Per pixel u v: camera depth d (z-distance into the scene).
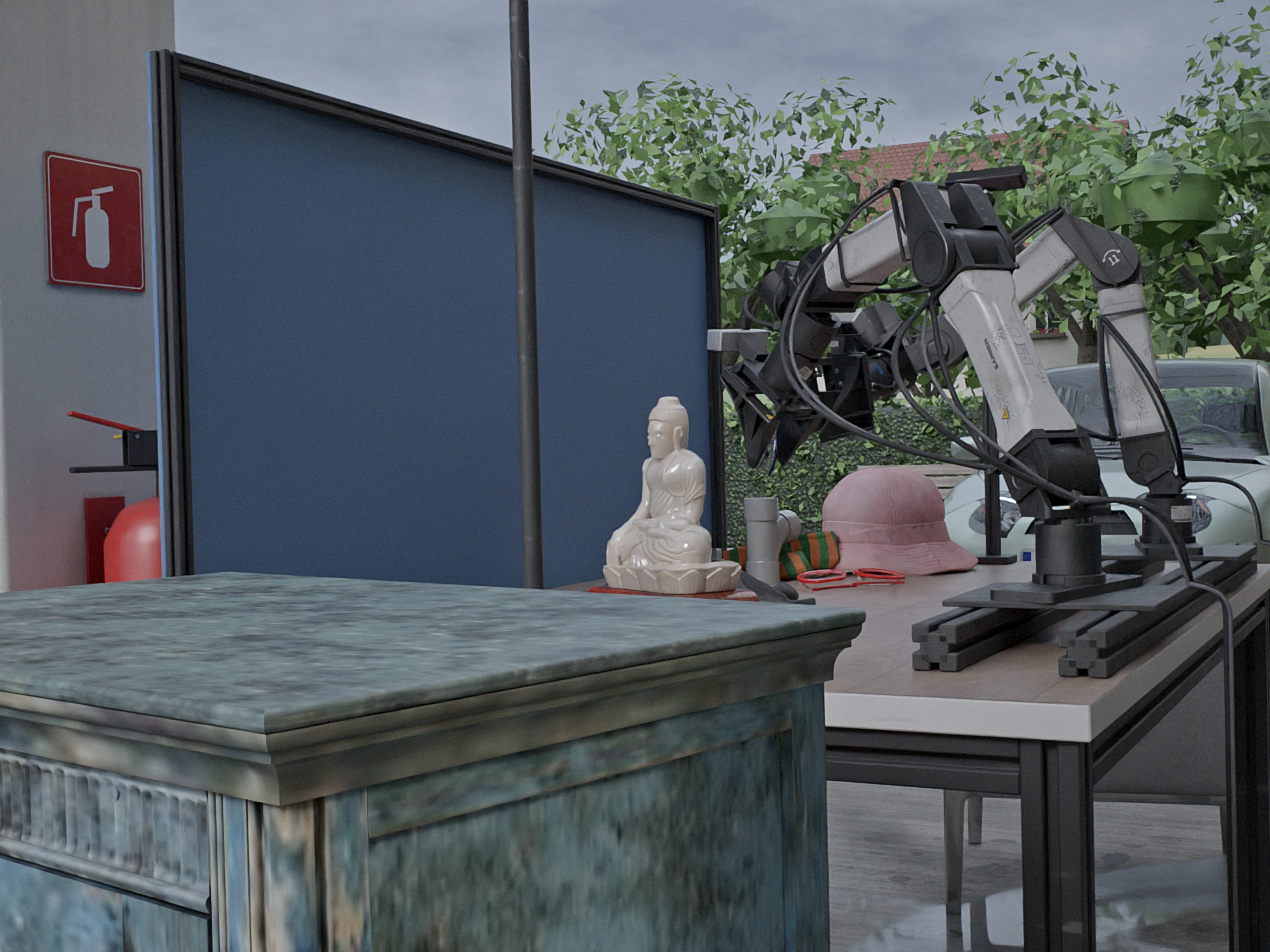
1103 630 1.324
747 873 0.934
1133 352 2.010
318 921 0.697
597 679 0.785
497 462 2.163
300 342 1.800
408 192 1.988
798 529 2.320
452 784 0.750
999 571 2.375
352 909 0.705
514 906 0.791
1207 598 1.835
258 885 0.694
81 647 0.860
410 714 0.694
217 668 0.763
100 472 1.901
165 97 1.592
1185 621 1.692
